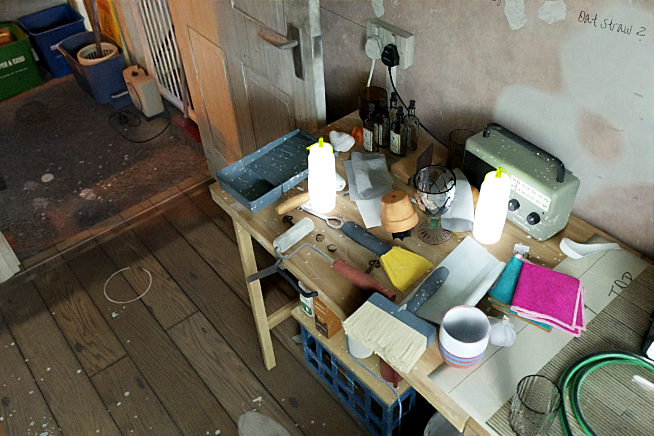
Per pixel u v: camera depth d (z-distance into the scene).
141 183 2.708
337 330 1.677
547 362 1.013
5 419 1.853
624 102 1.083
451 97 1.436
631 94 1.065
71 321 2.131
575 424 0.928
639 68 1.030
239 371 1.944
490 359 1.024
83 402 1.885
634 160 1.124
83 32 3.422
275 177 1.394
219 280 2.245
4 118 3.182
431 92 1.484
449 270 1.177
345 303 1.130
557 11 1.101
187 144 2.898
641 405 0.947
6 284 2.280
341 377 1.910
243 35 1.771
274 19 1.585
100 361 1.998
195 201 2.597
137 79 2.960
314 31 1.465
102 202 2.620
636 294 1.113
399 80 1.560
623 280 1.141
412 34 1.434
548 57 1.165
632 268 1.163
